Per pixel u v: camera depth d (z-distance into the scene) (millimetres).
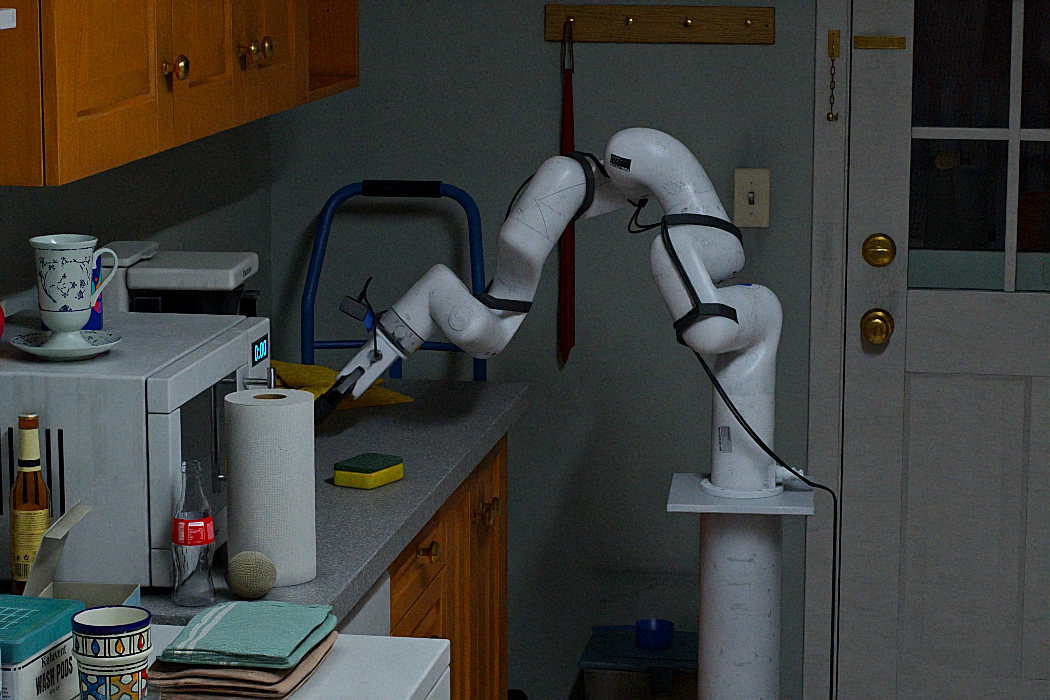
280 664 2870
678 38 5157
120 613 2821
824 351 5211
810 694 5332
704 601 4125
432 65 5262
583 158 4157
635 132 4090
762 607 4098
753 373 4047
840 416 5245
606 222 5257
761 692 4122
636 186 4133
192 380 3357
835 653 5327
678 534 5339
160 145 3560
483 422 4376
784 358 5244
